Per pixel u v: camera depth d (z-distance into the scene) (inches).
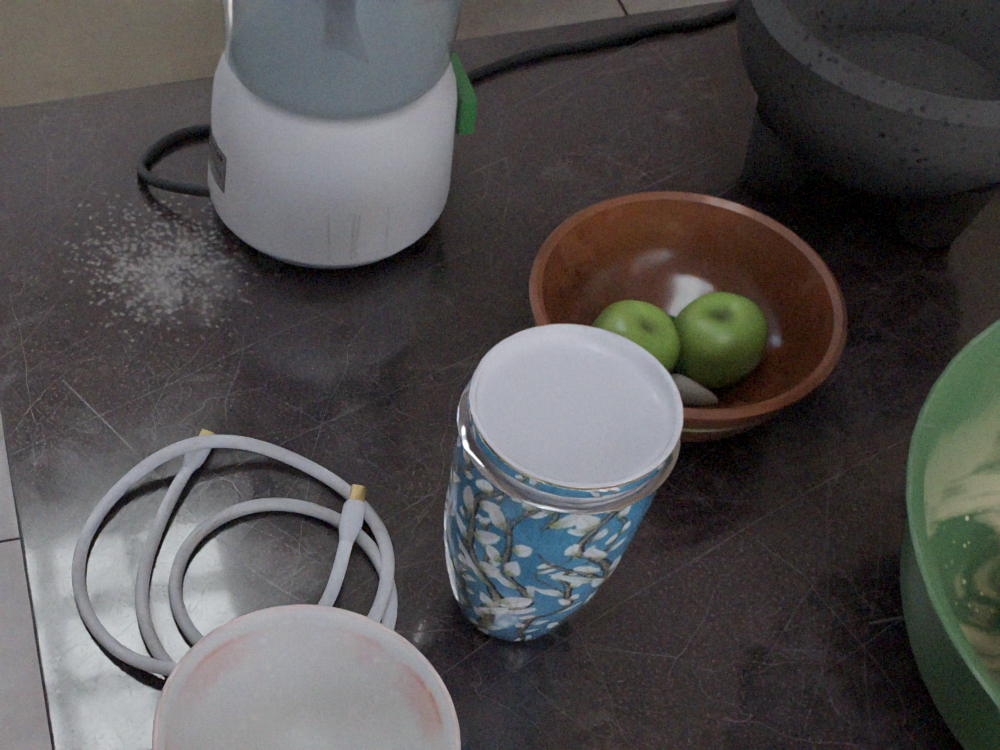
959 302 27.67
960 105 23.75
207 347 27.46
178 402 26.73
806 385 23.75
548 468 19.24
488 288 28.14
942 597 19.14
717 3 32.81
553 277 26.03
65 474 25.88
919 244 28.33
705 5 32.78
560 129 30.60
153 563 24.79
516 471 18.99
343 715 22.06
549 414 19.83
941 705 20.47
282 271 28.51
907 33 28.55
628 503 19.18
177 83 31.69
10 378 27.14
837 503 25.16
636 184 29.64
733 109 30.83
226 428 26.37
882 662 23.42
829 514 25.04
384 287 28.21
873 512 25.04
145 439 26.27
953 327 27.32
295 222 27.03
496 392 19.96
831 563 24.49
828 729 22.79
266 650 21.71
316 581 24.52
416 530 25.04
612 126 30.62
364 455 25.96
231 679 21.71
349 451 26.02
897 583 24.24
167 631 24.04
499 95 31.24
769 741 22.70
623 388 19.98
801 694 23.14
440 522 25.13
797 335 25.64
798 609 24.00
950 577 23.14
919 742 22.63
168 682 20.62
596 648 23.68
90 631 23.90
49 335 27.72
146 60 73.79
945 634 19.36
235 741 21.92
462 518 20.94
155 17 71.62
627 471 19.15
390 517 25.21
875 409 26.28
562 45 31.77
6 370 27.25
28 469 25.96
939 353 26.98
